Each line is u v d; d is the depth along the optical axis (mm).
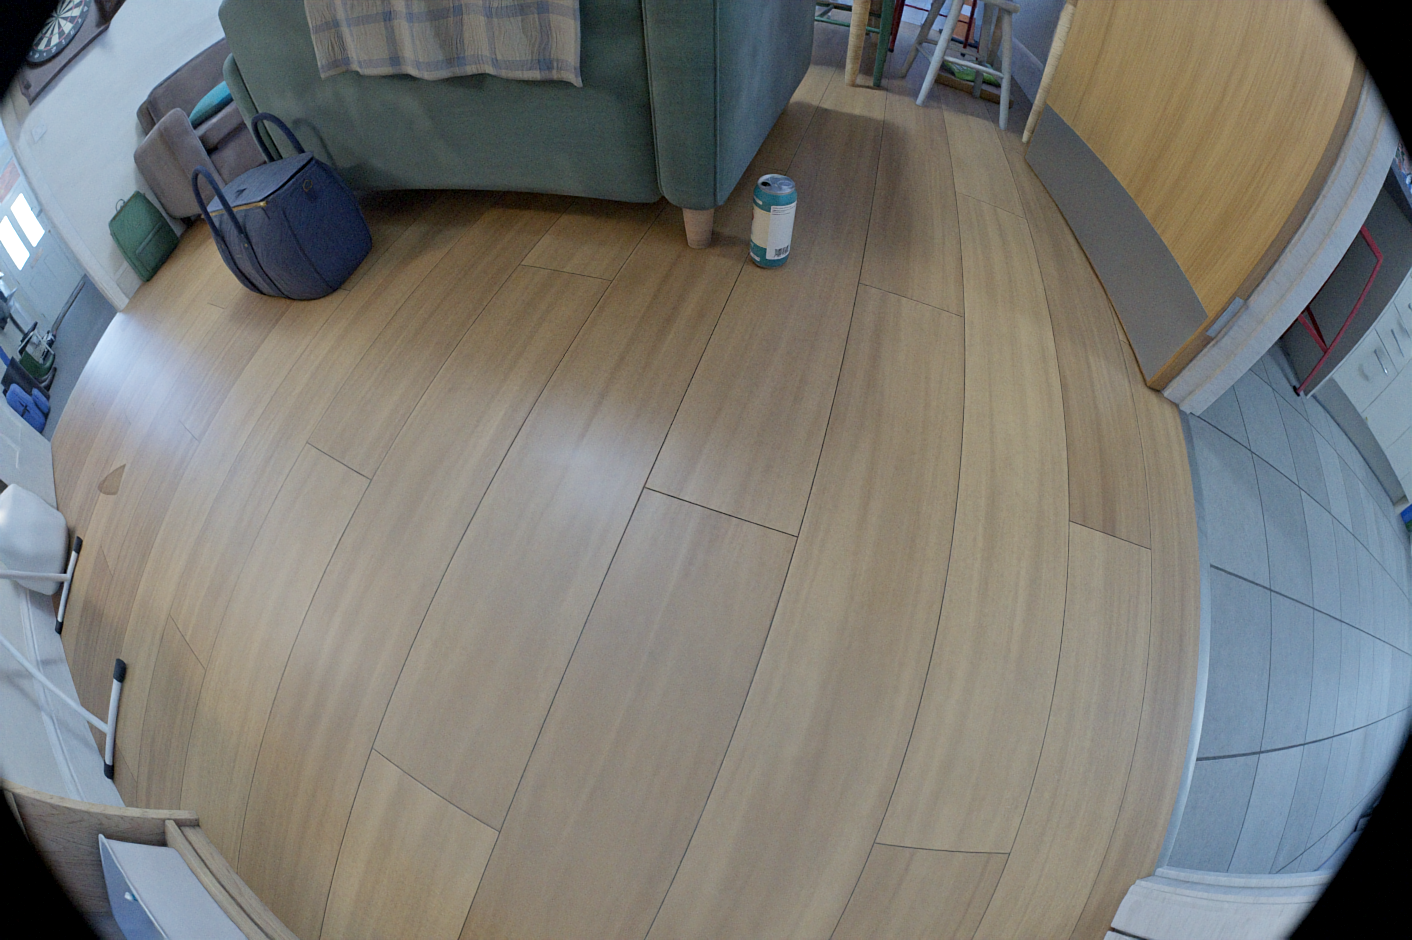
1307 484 477
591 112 539
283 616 479
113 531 524
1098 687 406
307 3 348
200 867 197
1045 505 530
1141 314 619
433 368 667
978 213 840
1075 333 677
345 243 753
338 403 647
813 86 1171
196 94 850
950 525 527
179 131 698
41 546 342
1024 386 621
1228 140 285
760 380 633
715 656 471
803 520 539
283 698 423
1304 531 427
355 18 388
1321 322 497
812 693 447
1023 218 845
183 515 550
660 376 641
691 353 658
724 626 486
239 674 429
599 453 588
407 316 729
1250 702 315
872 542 523
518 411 622
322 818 349
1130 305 651
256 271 680
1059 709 403
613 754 422
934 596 488
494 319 708
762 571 513
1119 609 450
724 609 495
